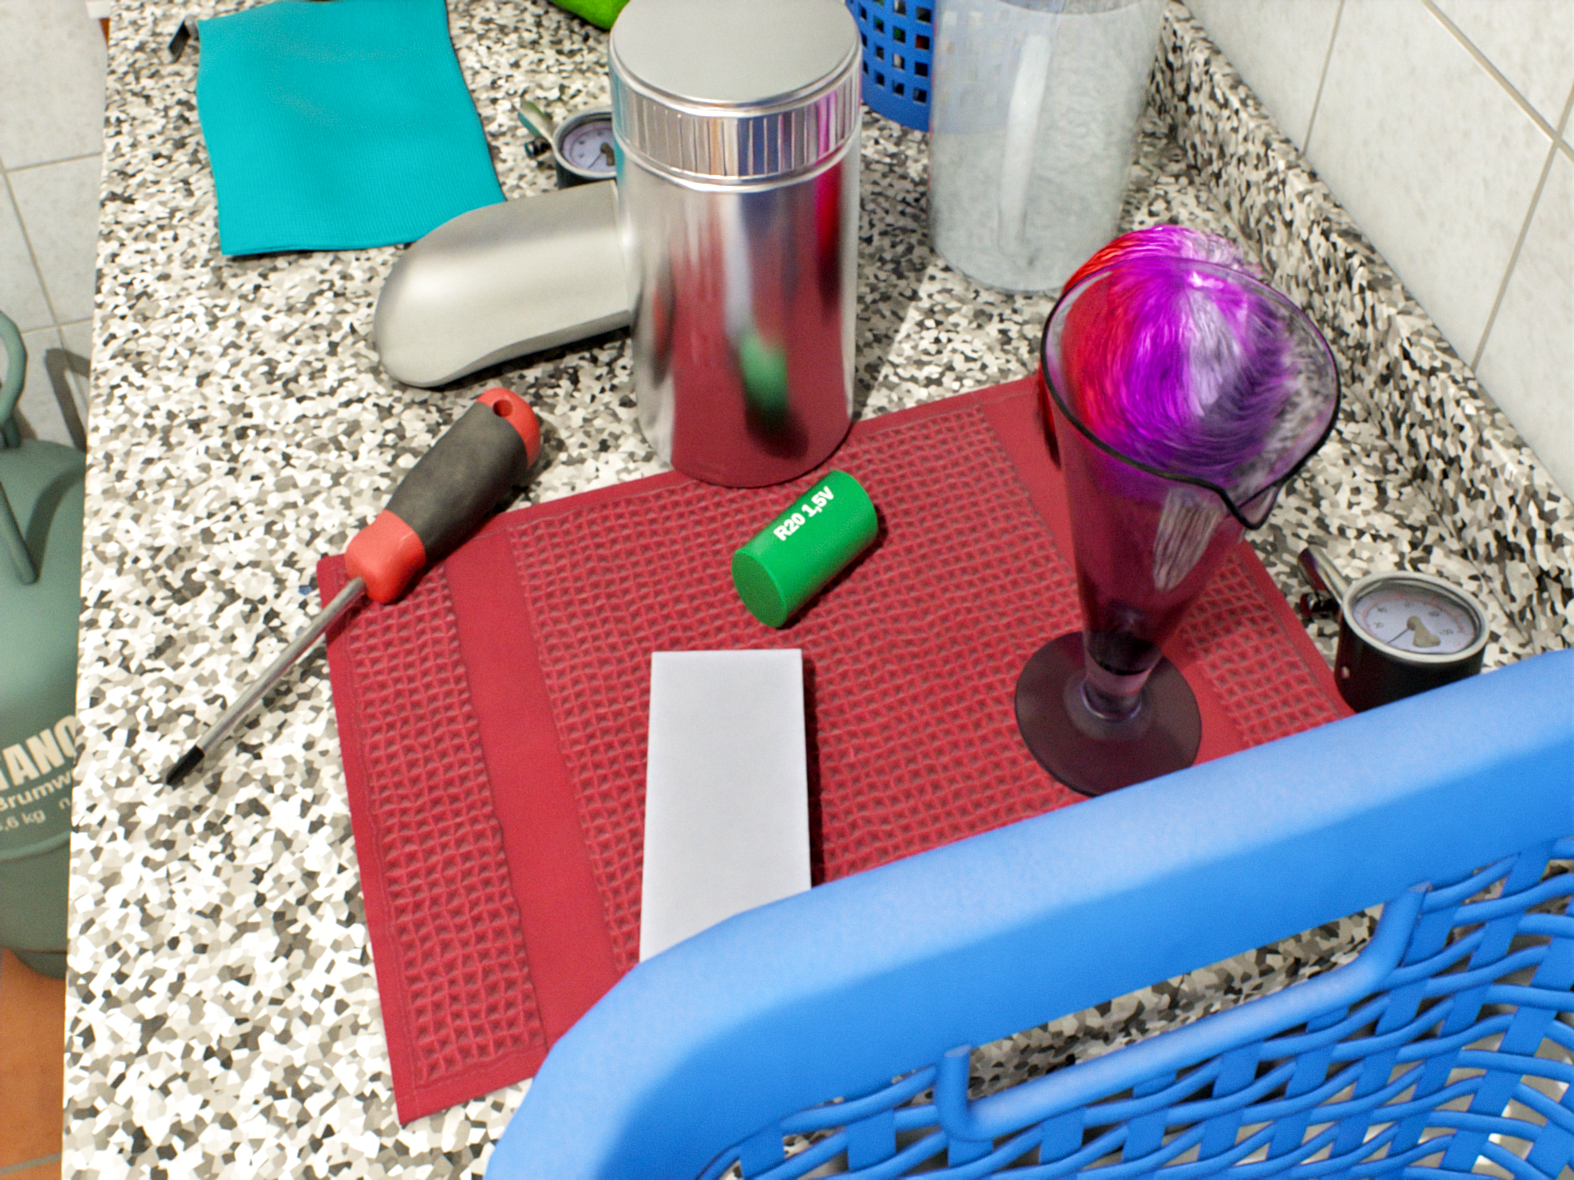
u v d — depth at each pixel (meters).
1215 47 0.810
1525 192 0.602
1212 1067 0.373
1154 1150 0.386
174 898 0.542
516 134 0.838
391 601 0.624
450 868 0.548
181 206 0.791
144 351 0.721
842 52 0.578
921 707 0.597
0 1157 1.413
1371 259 0.699
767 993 0.298
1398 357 0.679
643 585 0.633
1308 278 0.739
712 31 0.588
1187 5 0.835
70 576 1.283
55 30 1.268
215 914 0.538
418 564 0.623
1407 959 0.377
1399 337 0.676
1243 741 0.590
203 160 0.817
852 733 0.588
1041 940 0.315
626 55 0.576
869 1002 0.307
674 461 0.668
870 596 0.632
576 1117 0.282
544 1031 0.510
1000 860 0.318
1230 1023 0.363
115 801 0.566
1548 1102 0.422
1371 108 0.691
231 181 0.777
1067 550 0.650
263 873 0.549
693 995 0.297
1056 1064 0.530
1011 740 0.587
